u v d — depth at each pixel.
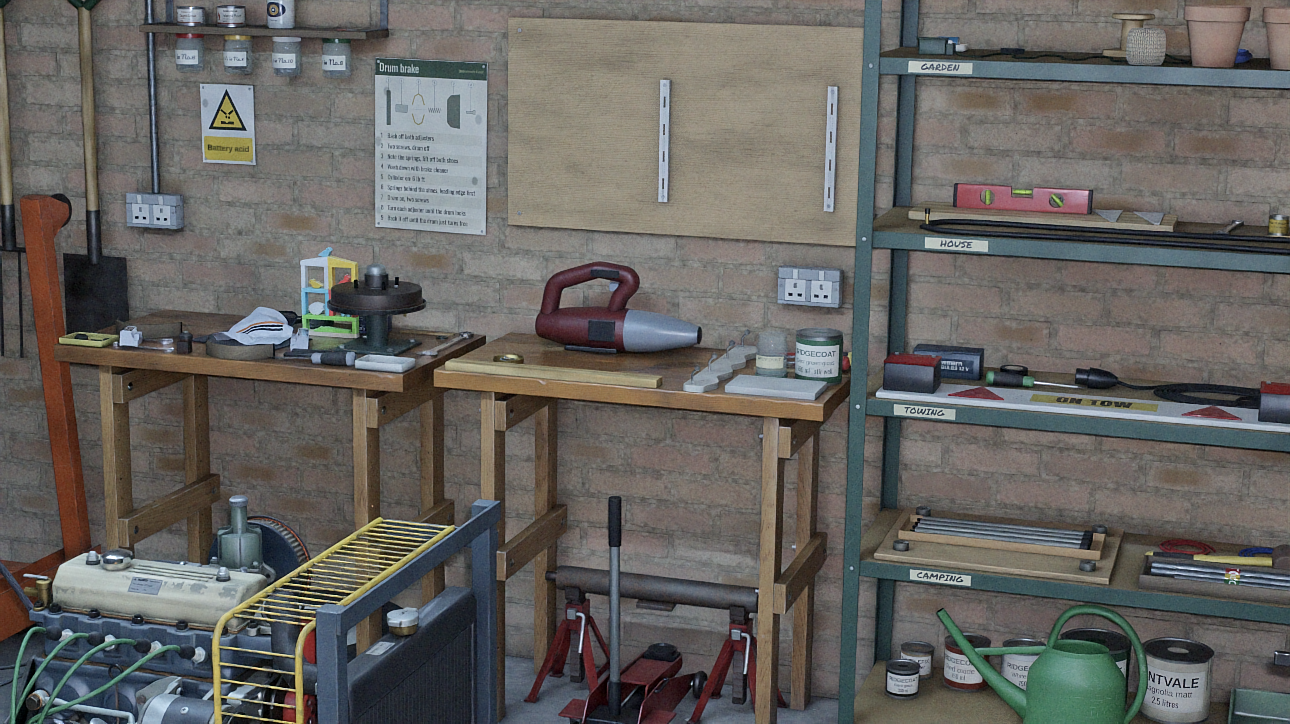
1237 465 4.449
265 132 5.034
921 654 4.642
